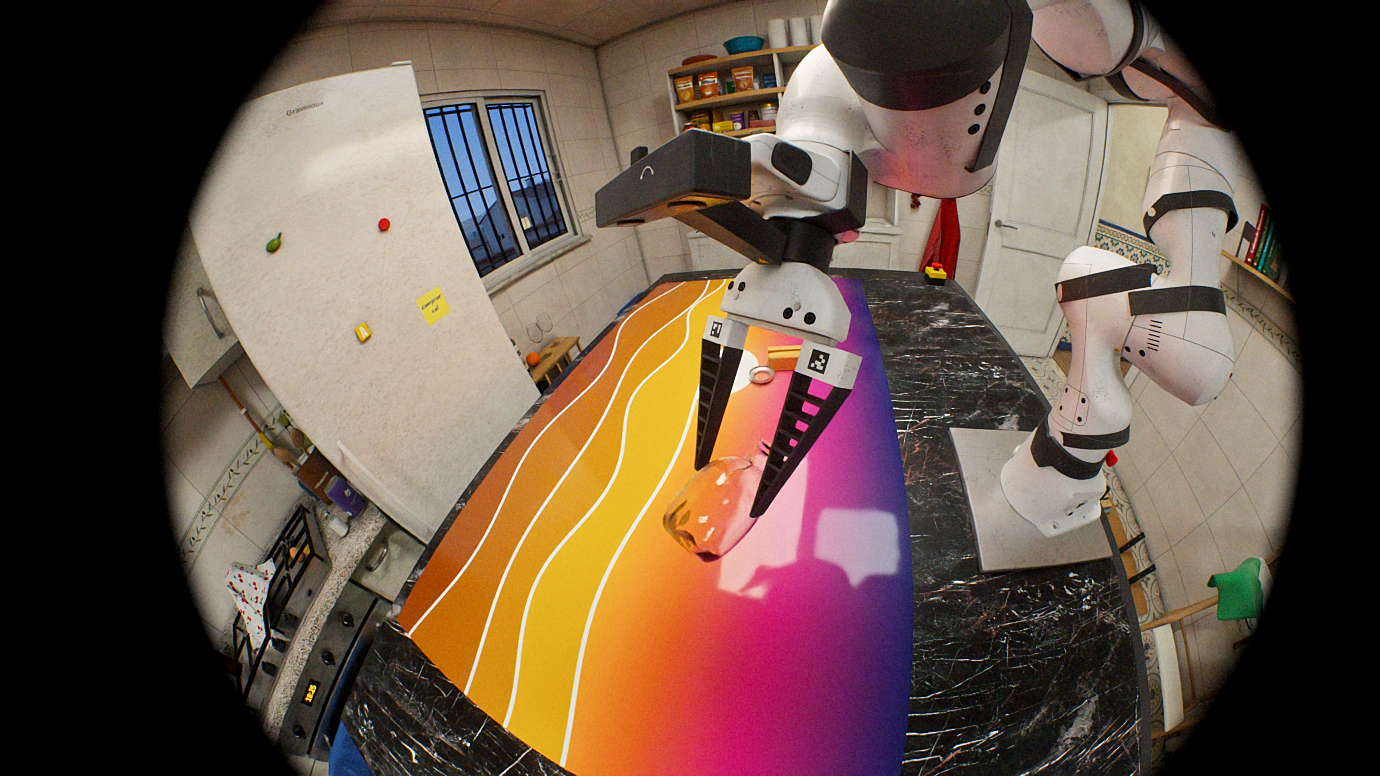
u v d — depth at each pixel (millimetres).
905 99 101
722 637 340
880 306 943
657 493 528
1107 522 300
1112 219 1086
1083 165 904
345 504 411
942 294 981
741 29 1181
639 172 123
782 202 192
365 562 414
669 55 1371
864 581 368
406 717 189
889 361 720
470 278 654
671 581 407
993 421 527
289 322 230
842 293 1042
